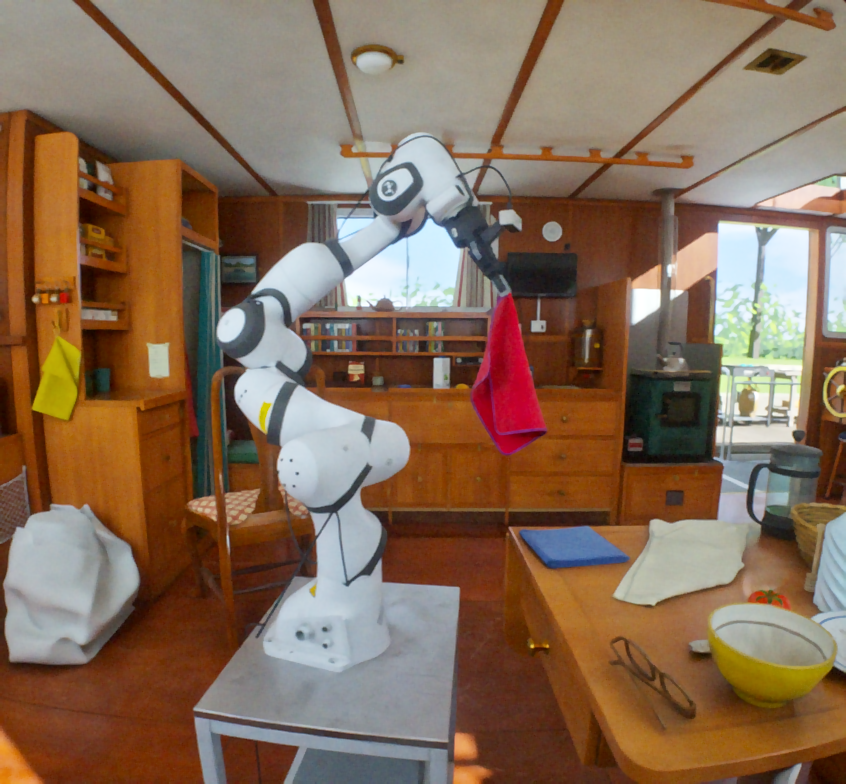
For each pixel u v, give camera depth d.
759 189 2.766
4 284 1.815
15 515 1.843
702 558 0.840
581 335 3.166
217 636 1.823
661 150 2.294
